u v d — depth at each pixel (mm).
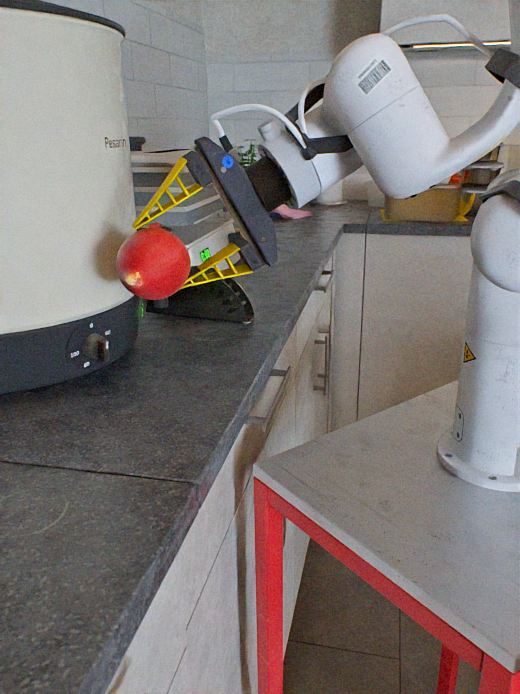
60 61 572
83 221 629
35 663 335
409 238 1795
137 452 548
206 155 555
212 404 641
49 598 381
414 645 1433
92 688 331
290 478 634
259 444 868
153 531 442
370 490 612
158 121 1888
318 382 1615
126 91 1656
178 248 559
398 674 1359
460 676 1353
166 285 554
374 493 607
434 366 1919
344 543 555
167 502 475
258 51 2259
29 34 545
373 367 1964
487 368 591
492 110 491
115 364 752
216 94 2337
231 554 739
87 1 1427
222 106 2348
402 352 1925
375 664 1384
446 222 1799
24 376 640
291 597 1338
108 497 483
